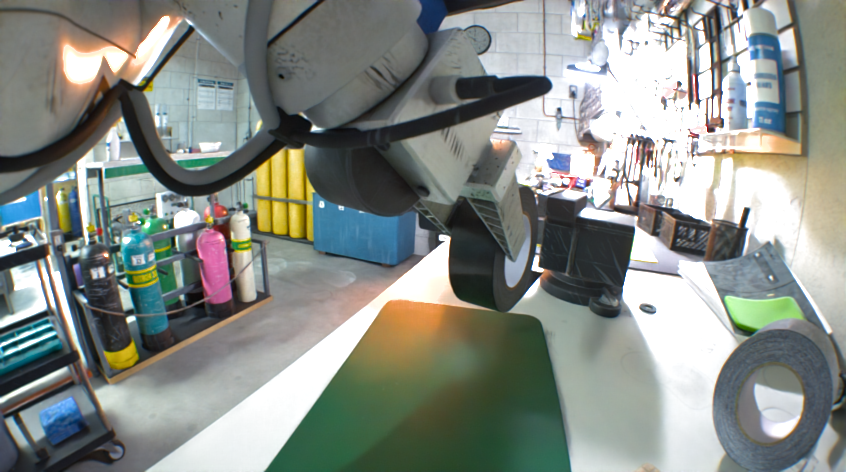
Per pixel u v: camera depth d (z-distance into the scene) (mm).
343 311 2257
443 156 132
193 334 1717
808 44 183
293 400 220
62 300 1822
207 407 1235
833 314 168
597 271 377
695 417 172
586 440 179
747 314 254
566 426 194
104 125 84
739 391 132
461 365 269
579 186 1956
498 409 215
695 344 270
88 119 69
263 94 105
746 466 105
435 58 119
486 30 2705
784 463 75
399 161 132
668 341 284
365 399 225
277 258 3219
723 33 405
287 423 197
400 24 103
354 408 215
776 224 342
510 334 318
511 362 272
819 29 142
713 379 208
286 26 95
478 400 226
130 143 2860
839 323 151
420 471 164
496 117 152
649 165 1049
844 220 163
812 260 234
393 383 245
